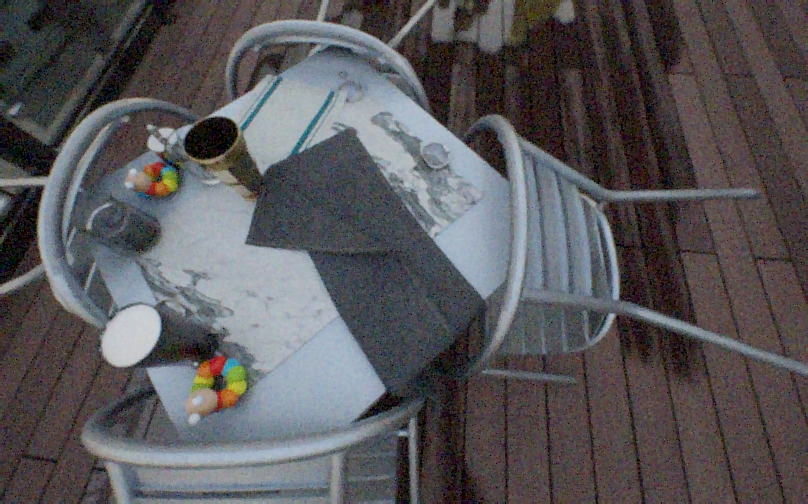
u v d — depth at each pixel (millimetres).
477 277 569
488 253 585
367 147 688
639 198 739
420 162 667
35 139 1452
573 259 572
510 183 521
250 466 382
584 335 705
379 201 631
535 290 513
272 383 517
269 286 578
